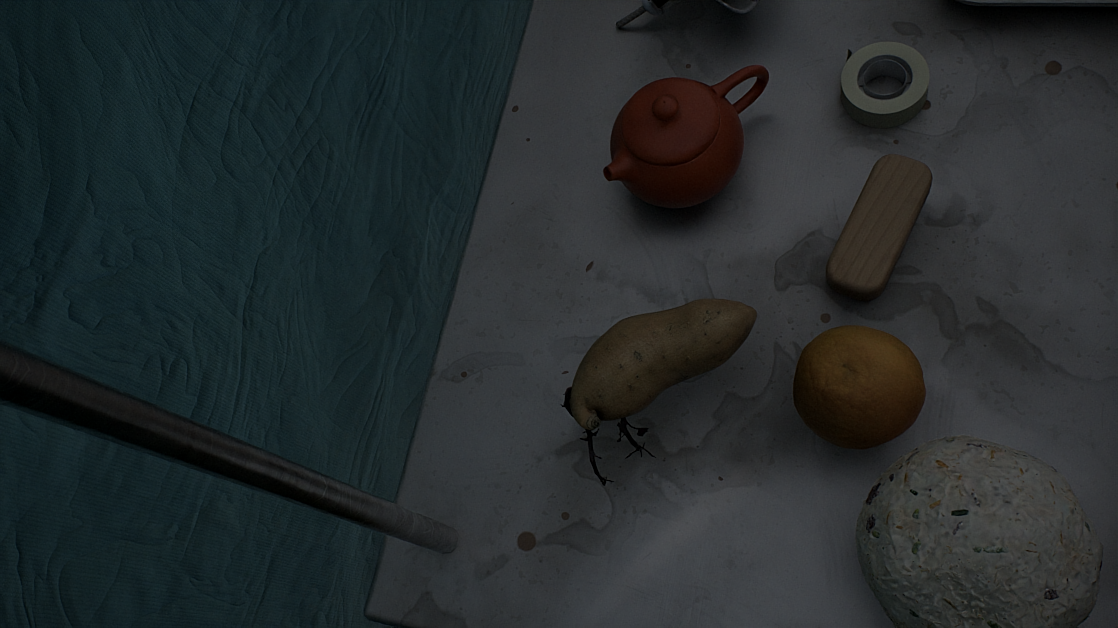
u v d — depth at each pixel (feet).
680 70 2.406
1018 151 2.127
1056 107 2.138
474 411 2.243
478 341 2.299
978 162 2.141
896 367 1.785
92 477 2.770
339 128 3.745
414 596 2.134
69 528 2.716
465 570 2.125
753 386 2.101
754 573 1.975
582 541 2.083
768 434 2.060
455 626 2.090
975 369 1.999
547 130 2.445
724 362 1.968
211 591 3.302
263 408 3.443
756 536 1.997
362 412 4.090
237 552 3.406
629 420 2.145
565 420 2.181
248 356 3.336
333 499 1.619
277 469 1.454
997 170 2.125
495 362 2.271
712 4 2.446
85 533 2.776
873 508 1.728
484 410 2.238
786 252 2.183
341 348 3.918
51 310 2.540
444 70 4.368
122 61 2.668
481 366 2.276
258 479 1.421
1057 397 1.942
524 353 2.260
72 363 2.639
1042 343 1.983
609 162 2.370
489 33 4.687
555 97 2.471
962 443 1.704
